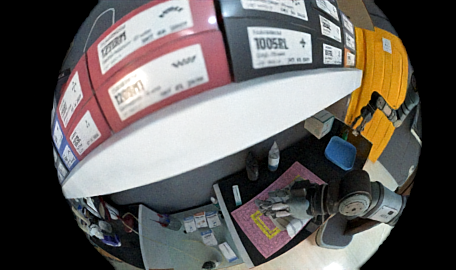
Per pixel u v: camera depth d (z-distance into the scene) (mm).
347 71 97
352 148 387
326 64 98
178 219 444
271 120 80
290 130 499
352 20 222
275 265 473
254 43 62
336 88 100
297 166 427
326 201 122
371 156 910
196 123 59
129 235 184
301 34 67
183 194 448
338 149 426
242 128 73
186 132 59
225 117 64
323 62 95
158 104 61
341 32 80
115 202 302
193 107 55
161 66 51
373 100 256
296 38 68
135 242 167
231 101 61
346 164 347
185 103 60
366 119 304
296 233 220
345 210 86
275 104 74
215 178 464
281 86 68
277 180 401
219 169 443
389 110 190
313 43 75
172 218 390
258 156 497
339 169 347
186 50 52
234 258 263
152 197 387
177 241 338
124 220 224
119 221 223
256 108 69
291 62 79
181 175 384
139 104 55
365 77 788
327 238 416
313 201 144
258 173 420
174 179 381
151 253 173
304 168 410
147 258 128
